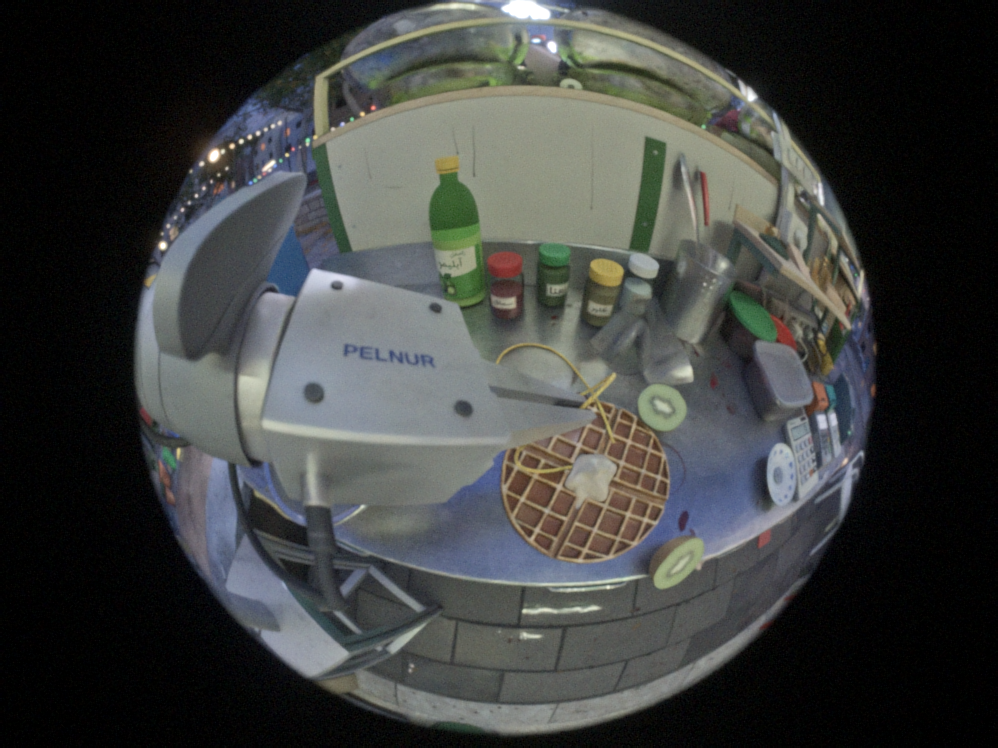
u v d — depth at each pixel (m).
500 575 0.196
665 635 0.484
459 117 0.282
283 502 0.164
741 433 0.261
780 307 0.331
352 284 0.101
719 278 0.270
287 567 0.588
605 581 0.182
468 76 0.249
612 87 0.237
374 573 0.699
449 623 0.672
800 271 0.190
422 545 0.214
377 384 0.075
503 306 0.381
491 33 0.133
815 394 0.217
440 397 0.086
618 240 0.430
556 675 0.446
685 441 0.268
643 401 0.275
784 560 0.400
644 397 0.277
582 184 0.361
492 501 0.245
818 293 0.171
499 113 0.275
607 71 0.200
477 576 0.195
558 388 0.178
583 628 0.630
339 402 0.063
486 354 0.366
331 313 0.083
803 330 0.335
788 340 0.306
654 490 0.222
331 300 0.087
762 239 0.226
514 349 0.370
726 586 0.551
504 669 0.497
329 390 0.064
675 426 0.246
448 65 0.210
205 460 0.505
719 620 0.391
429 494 0.104
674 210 0.355
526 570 0.198
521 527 0.217
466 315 0.419
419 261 0.444
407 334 0.098
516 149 0.327
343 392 0.066
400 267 0.455
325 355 0.070
